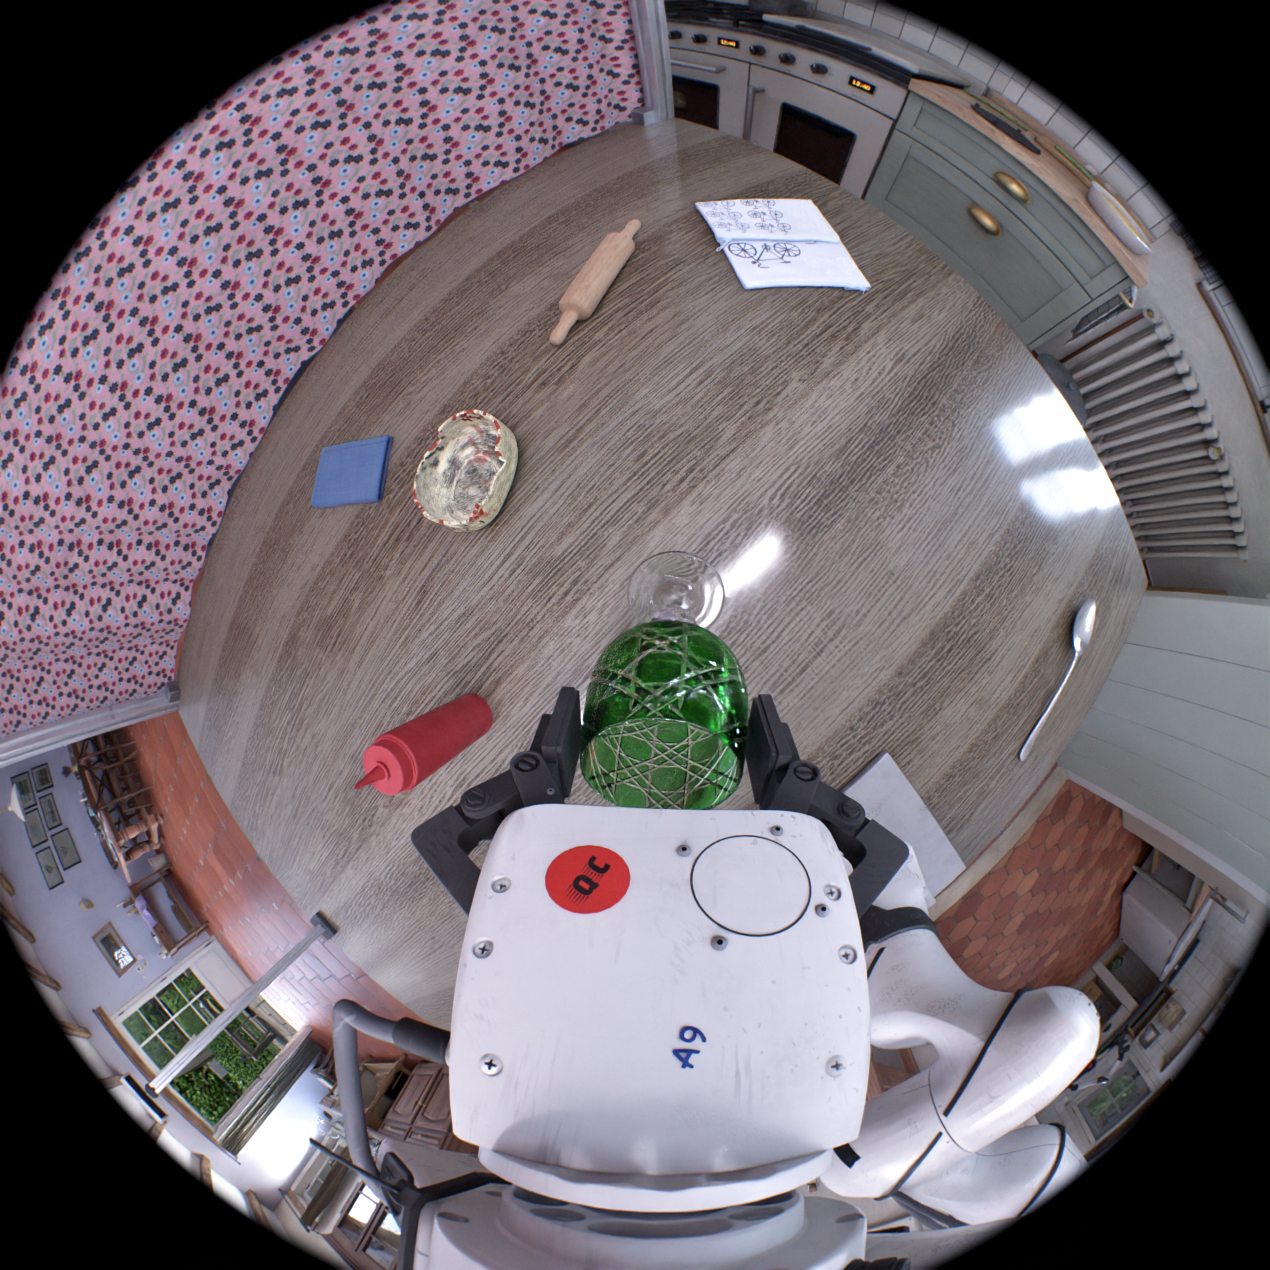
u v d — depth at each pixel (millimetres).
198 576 1334
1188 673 271
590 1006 58
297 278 272
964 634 378
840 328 349
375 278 383
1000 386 326
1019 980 1136
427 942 515
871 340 346
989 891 1102
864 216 306
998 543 359
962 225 362
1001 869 1087
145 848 1564
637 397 387
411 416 413
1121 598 328
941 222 403
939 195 327
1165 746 377
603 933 73
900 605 385
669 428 389
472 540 423
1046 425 320
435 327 395
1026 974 1127
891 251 314
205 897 1871
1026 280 349
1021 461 338
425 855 104
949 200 320
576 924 75
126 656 375
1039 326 423
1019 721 379
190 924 1743
